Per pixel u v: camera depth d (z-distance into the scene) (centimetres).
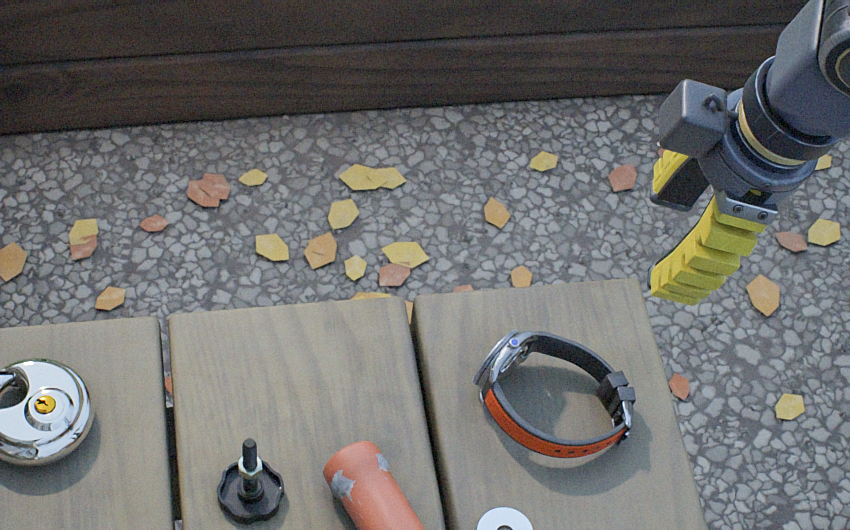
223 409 88.9
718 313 201.9
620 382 89.7
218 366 90.6
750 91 62.6
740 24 214.0
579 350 90.8
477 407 90.4
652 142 218.6
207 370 90.4
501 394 87.5
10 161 207.4
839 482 188.2
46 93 203.9
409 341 92.8
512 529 85.8
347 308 93.8
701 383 195.2
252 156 211.1
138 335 91.5
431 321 93.8
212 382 89.9
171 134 212.4
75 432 85.1
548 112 220.3
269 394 89.7
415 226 206.3
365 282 200.3
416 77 212.9
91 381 89.3
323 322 93.0
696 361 197.1
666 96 224.3
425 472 87.6
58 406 85.1
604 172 214.6
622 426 88.1
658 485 88.3
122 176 207.3
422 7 201.7
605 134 218.8
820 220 211.9
